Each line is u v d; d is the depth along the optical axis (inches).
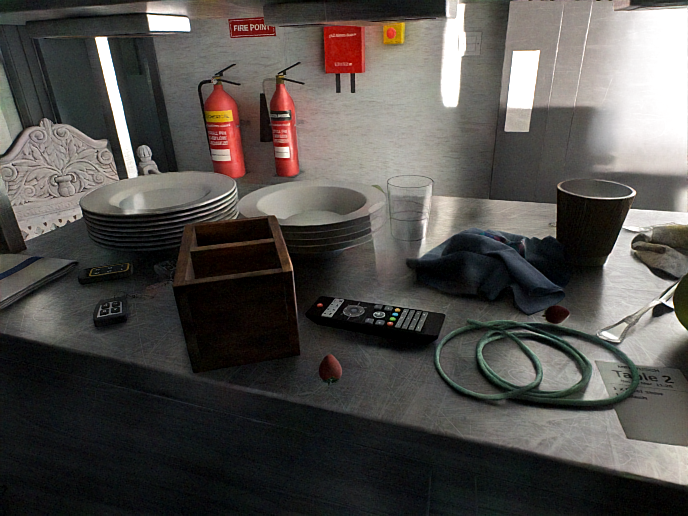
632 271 26.53
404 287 25.70
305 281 26.75
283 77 82.96
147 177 36.92
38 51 109.26
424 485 18.35
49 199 70.21
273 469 21.14
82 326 23.13
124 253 31.37
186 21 29.01
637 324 21.67
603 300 23.74
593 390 17.74
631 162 69.01
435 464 18.54
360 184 32.34
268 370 19.50
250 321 19.01
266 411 18.62
